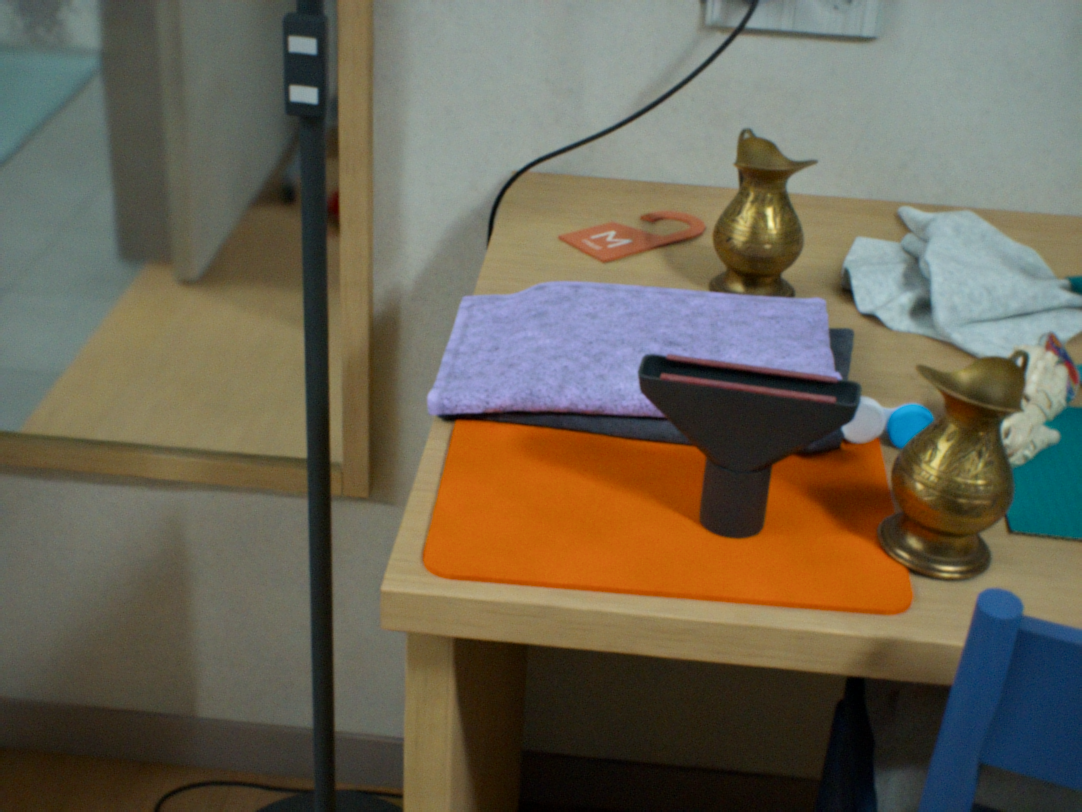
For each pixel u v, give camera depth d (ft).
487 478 3.337
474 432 3.500
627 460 3.430
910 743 3.975
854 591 3.049
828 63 4.711
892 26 4.643
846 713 4.381
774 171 3.993
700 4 4.664
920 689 4.109
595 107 4.838
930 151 4.808
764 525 3.234
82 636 5.976
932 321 4.127
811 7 4.605
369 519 5.614
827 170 4.865
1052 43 4.625
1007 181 4.830
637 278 4.285
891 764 4.014
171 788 6.088
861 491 3.368
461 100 4.866
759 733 5.902
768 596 3.020
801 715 5.846
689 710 5.881
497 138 4.912
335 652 5.904
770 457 3.090
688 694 5.847
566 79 4.805
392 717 6.024
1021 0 4.576
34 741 6.204
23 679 6.100
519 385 3.497
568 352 3.629
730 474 3.119
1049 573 3.159
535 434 3.506
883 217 4.756
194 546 5.736
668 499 3.301
